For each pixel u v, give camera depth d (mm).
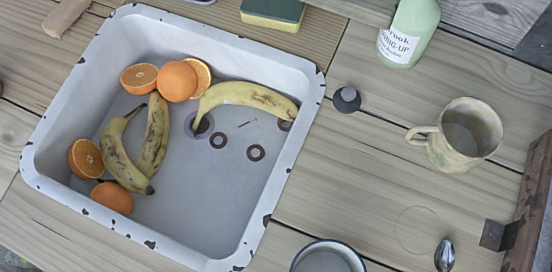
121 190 658
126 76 754
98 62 681
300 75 660
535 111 628
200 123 756
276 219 576
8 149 613
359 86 644
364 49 668
